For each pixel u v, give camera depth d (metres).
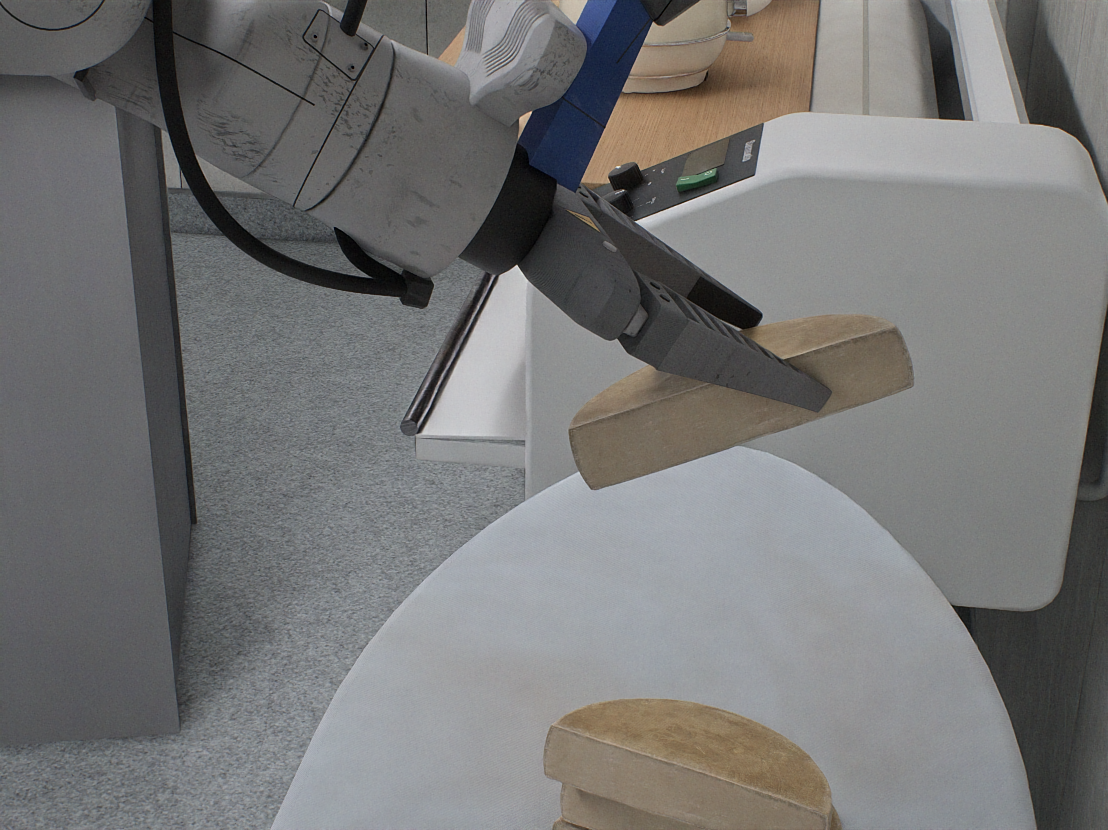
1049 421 1.392
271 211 4.165
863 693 1.028
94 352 2.202
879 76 1.789
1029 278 1.343
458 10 3.886
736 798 0.813
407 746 0.979
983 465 1.418
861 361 0.701
